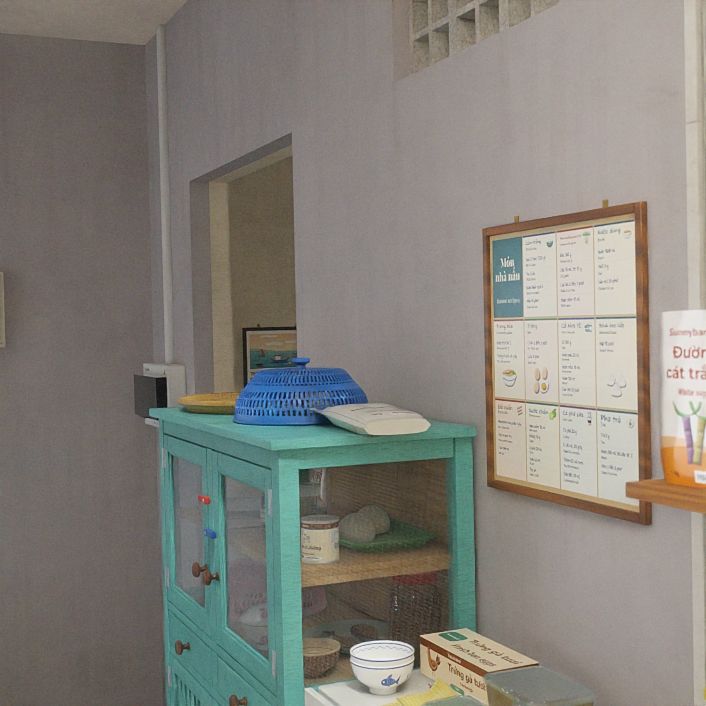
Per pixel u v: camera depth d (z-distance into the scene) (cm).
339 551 221.5
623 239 171.3
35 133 440.3
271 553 204.1
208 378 406.1
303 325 300.7
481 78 210.3
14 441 438.8
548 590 194.7
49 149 442.7
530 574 199.9
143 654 461.5
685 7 155.7
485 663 185.1
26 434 440.7
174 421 258.4
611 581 177.9
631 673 173.9
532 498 198.5
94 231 450.5
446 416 227.3
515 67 199.2
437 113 226.8
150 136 454.1
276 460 199.6
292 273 486.1
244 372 476.3
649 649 169.7
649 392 167.3
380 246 254.0
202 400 281.2
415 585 217.9
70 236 446.6
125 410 456.8
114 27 429.9
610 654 178.8
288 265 485.3
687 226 156.8
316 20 285.2
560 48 186.2
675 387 137.0
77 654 450.3
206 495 242.9
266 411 225.1
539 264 193.0
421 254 235.3
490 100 207.5
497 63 204.8
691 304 156.5
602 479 178.2
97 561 453.0
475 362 215.7
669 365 138.1
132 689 459.8
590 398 180.5
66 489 447.5
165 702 461.2
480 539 216.1
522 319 198.6
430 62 237.3
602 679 181.0
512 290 201.3
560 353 188.0
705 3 154.0
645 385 167.0
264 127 324.8
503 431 205.8
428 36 240.9
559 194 187.8
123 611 457.7
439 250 227.9
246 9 336.5
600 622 181.0
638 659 172.2
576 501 183.8
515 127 199.8
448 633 203.4
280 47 310.3
